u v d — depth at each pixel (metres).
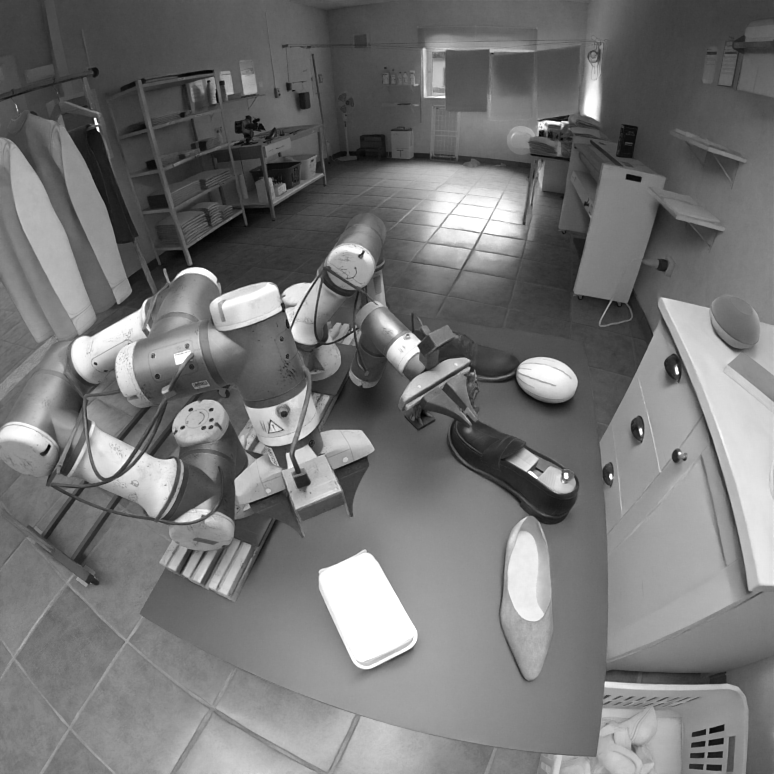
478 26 4.314
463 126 5.526
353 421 0.862
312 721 0.897
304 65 4.791
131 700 0.892
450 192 4.439
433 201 4.166
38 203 0.765
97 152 1.019
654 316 2.030
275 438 0.338
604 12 2.817
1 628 0.982
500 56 3.666
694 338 0.777
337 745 0.842
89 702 0.856
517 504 0.683
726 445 0.545
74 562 1.138
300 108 5.044
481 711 0.430
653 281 2.079
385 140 6.195
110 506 1.333
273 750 0.825
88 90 0.947
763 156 0.916
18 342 2.615
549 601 0.517
